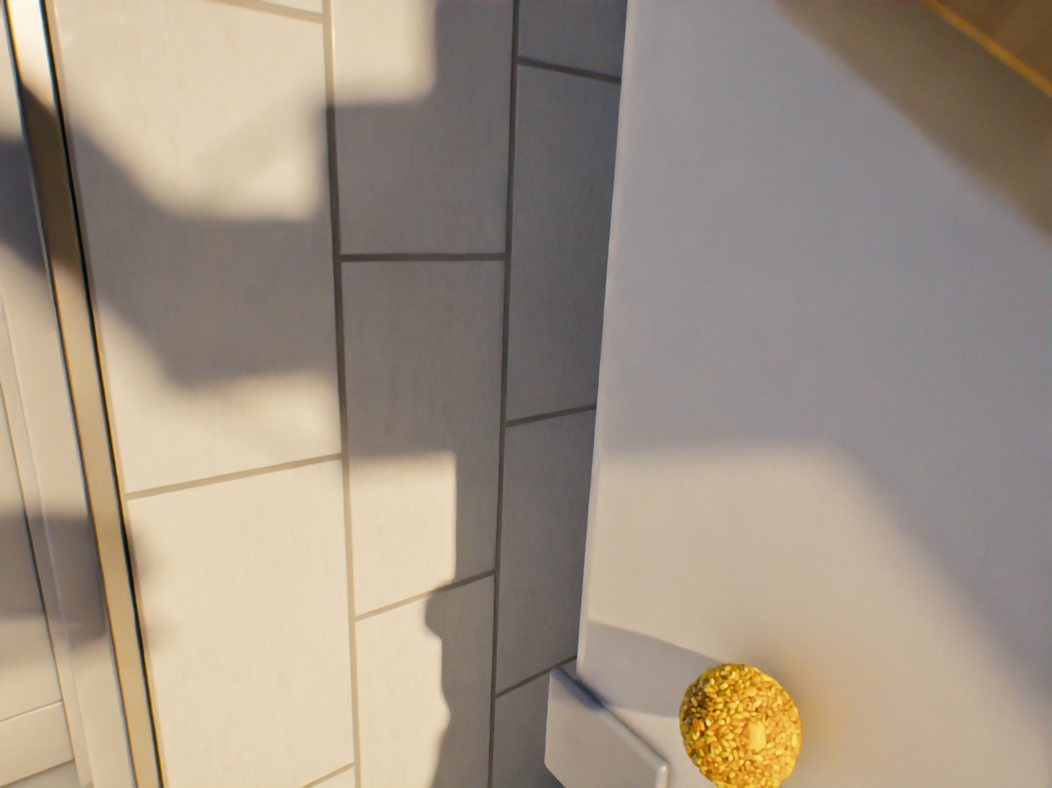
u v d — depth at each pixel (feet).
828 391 0.534
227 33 0.846
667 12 0.608
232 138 0.880
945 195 0.446
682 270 0.637
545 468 1.394
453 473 1.249
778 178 0.543
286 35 0.887
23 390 1.002
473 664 1.416
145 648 0.986
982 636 0.466
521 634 1.484
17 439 1.085
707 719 0.562
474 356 1.209
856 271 0.502
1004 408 0.436
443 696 1.387
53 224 0.790
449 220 1.106
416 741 1.374
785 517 0.583
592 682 0.849
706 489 0.652
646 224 0.666
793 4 0.512
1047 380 0.415
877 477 0.511
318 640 1.165
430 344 1.146
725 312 0.604
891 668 0.524
